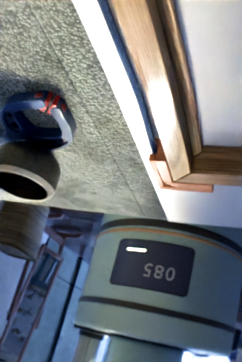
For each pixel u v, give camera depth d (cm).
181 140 21.0
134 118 23.7
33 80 24.0
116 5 13.9
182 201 32.7
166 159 23.8
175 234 61.8
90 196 39.2
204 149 23.8
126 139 27.3
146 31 14.7
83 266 454.7
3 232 276.6
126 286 59.6
